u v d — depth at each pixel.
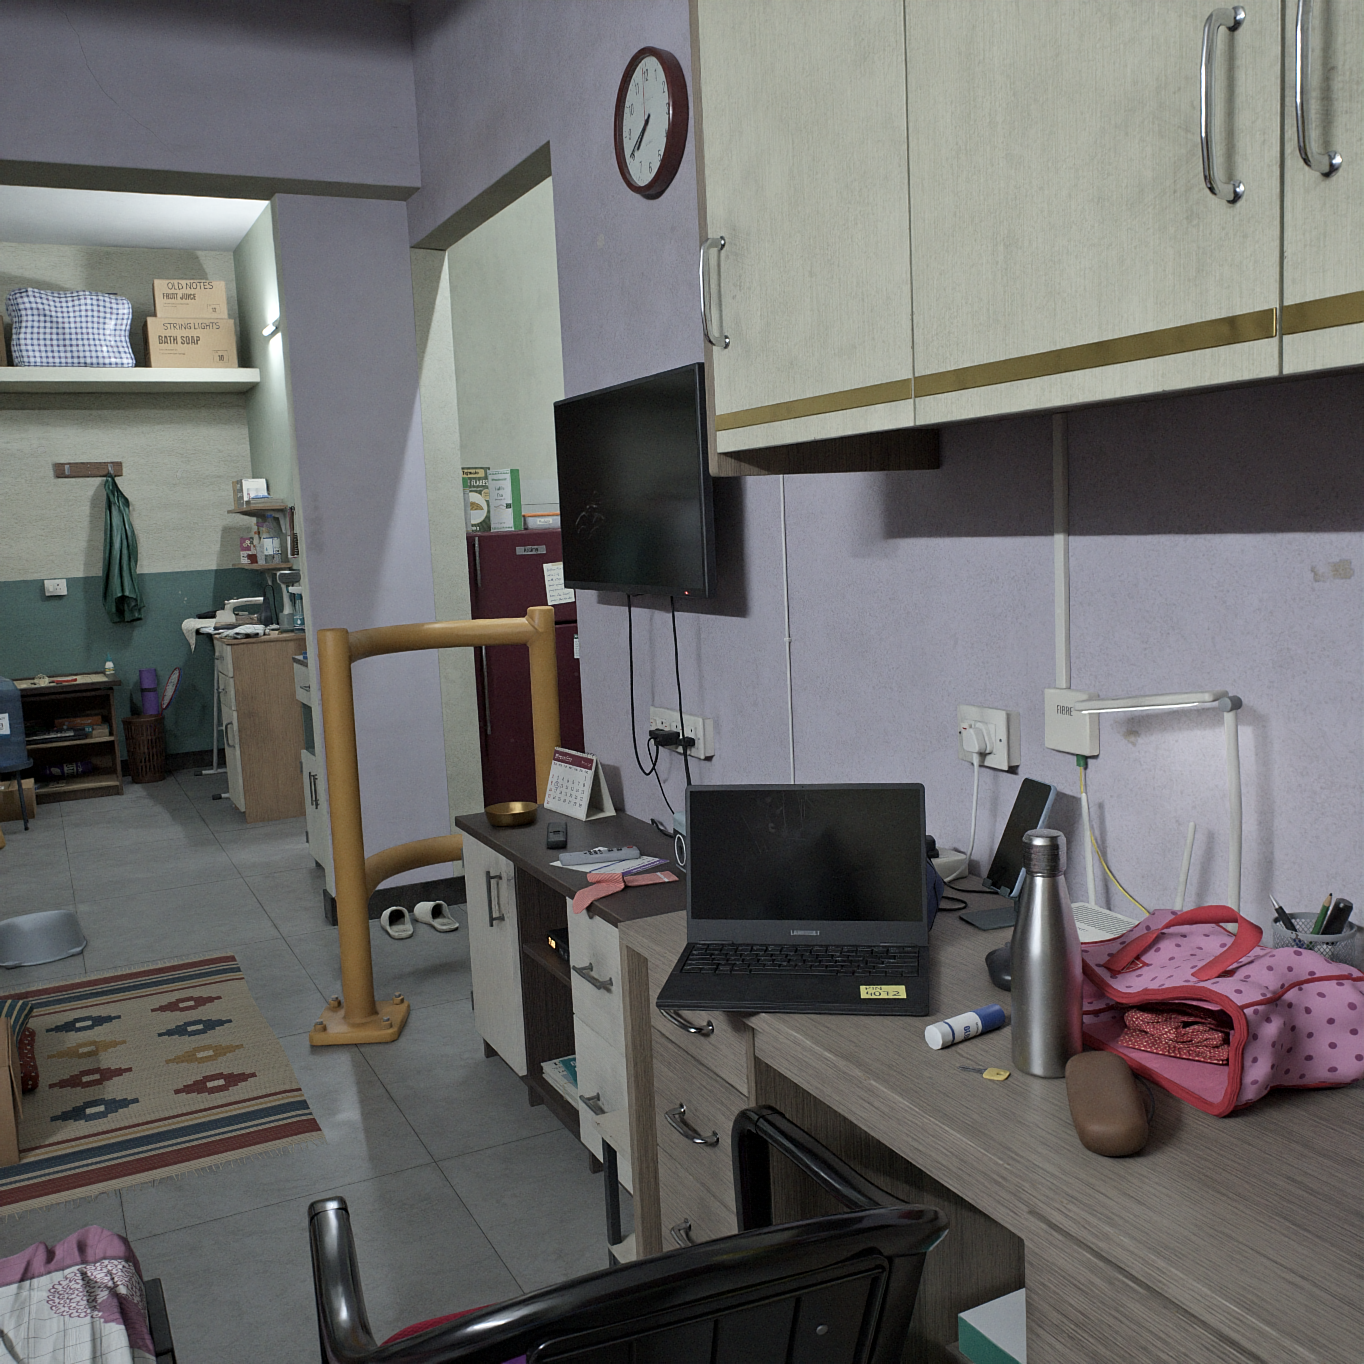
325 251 4.282
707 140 1.759
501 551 4.765
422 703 4.556
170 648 7.622
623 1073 2.434
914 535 2.071
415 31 4.112
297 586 6.532
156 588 7.560
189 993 3.870
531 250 5.345
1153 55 1.084
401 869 3.836
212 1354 2.155
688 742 2.754
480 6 3.575
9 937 4.210
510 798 4.863
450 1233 2.490
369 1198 2.636
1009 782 1.924
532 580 4.827
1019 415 1.766
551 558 4.852
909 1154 1.305
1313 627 1.444
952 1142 1.184
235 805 6.477
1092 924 1.640
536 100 3.285
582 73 3.023
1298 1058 1.199
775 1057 1.535
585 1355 0.923
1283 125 0.988
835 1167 1.324
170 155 3.881
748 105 1.657
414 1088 3.146
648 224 2.797
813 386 1.586
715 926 1.694
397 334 4.408
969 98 1.289
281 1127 2.963
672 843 2.853
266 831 5.975
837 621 2.292
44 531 7.279
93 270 7.274
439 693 4.580
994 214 1.273
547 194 5.354
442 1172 2.728
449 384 4.501
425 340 4.451
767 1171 1.520
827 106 1.504
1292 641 1.470
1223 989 1.175
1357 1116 1.174
